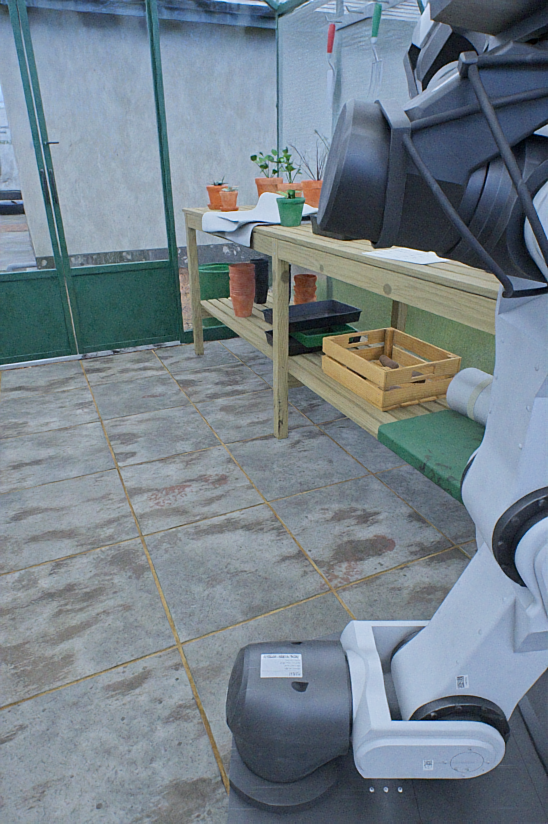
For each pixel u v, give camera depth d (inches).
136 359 117.58
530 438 21.52
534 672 27.44
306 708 28.49
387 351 78.95
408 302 47.53
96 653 47.17
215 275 132.14
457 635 28.34
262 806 29.53
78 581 55.32
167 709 42.28
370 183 17.30
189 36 188.84
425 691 28.92
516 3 16.26
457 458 51.67
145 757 38.89
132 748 39.50
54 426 88.04
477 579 28.23
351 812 29.54
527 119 16.18
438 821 29.10
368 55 217.55
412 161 16.29
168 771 37.98
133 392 100.68
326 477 72.98
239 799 30.21
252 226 76.44
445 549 59.43
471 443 54.36
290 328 81.16
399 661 31.95
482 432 56.52
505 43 15.46
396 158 16.51
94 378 107.48
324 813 29.51
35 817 35.40
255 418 89.93
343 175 17.21
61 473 74.65
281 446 81.05
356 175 17.20
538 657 26.96
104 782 37.35
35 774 37.89
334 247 57.52
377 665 30.14
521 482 22.44
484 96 15.05
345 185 17.38
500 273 17.19
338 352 71.47
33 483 72.39
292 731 28.41
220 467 75.67
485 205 17.47
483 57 15.26
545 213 16.57
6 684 44.46
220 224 85.08
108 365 114.29
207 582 55.01
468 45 24.54
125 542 60.92
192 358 117.78
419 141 16.47
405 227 18.33
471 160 16.68
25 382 105.92
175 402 96.28
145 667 45.82
